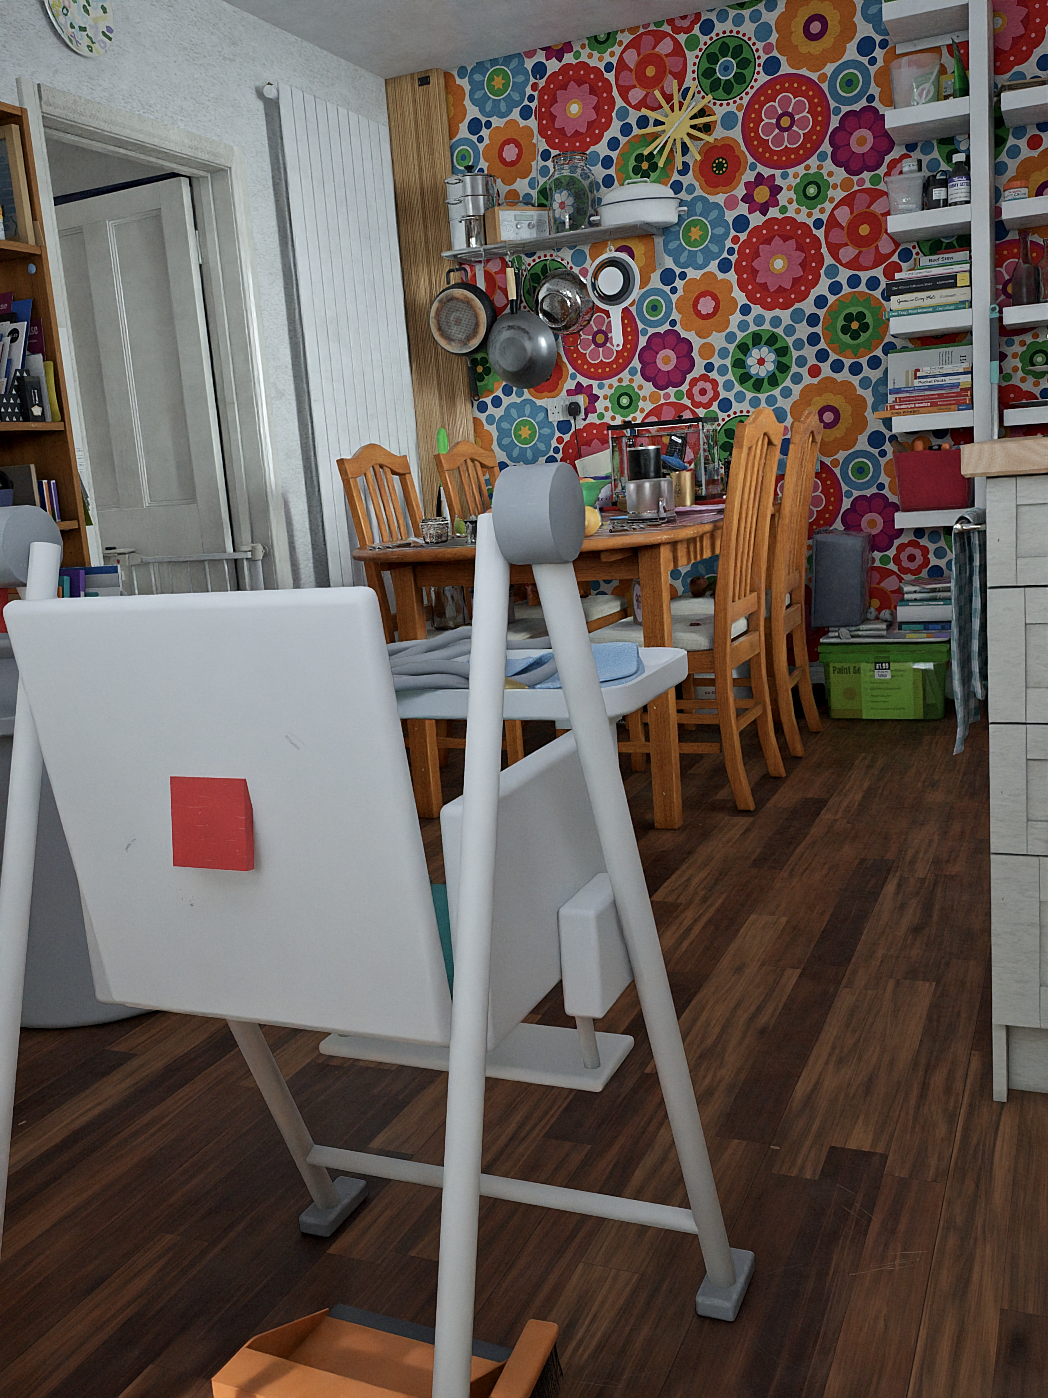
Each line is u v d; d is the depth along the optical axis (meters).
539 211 4.574
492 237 4.540
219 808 0.970
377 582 3.564
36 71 3.210
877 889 2.619
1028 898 1.667
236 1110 1.904
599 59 4.498
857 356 4.347
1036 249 4.063
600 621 4.062
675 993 2.193
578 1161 1.691
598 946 1.086
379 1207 1.621
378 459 3.697
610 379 4.713
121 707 0.986
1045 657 1.607
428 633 3.605
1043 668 1.611
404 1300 1.434
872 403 4.357
